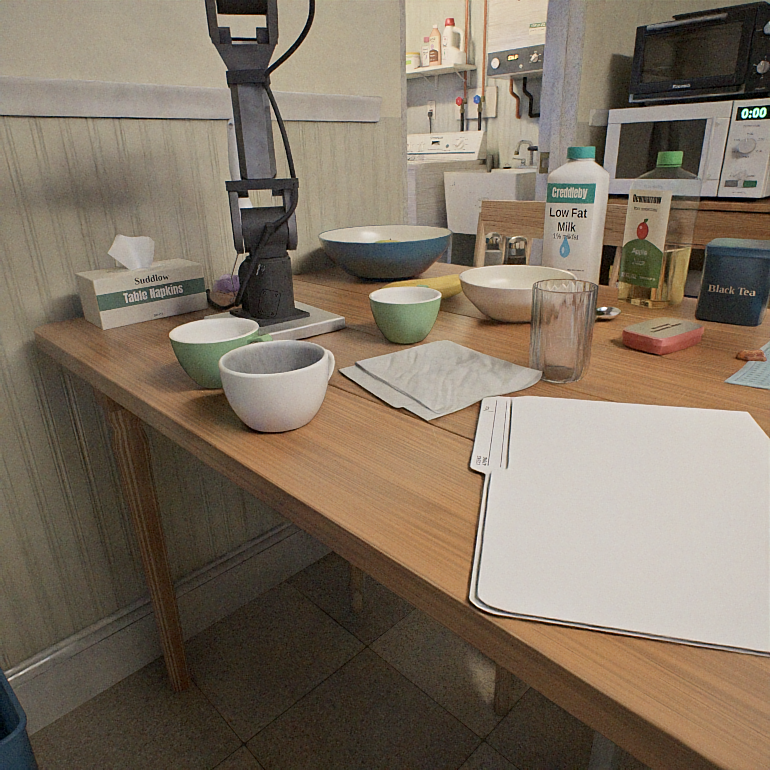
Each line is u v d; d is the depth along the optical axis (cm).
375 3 122.7
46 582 103.3
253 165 75.2
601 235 94.3
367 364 66.7
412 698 111.6
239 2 68.3
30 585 101.4
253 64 73.4
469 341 76.2
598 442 48.3
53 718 109.0
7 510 95.7
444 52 354.8
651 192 83.5
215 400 60.1
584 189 88.7
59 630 107.1
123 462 94.1
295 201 74.8
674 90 195.9
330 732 105.5
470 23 355.6
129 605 115.9
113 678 116.0
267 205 116.2
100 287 84.3
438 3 367.4
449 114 384.5
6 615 99.8
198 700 112.5
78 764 101.2
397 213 142.3
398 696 112.1
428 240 104.7
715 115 166.4
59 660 107.0
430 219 339.6
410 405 57.1
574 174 89.0
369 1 121.5
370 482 44.4
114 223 96.6
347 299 99.8
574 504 39.9
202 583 125.8
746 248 76.1
